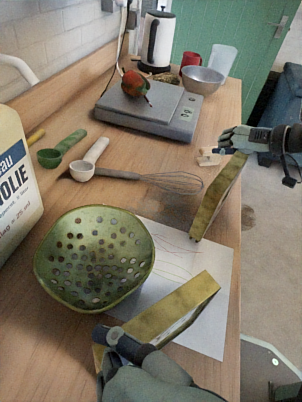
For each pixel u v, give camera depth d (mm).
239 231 550
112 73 1103
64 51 798
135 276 444
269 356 972
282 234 1757
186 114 806
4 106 344
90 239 467
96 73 1023
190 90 997
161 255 481
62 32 761
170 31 1054
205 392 140
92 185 593
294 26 2144
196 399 133
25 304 389
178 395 137
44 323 373
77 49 869
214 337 389
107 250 458
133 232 466
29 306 387
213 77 1062
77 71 872
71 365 342
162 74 1076
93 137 734
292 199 2041
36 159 632
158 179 639
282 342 1247
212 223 557
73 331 371
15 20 578
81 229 468
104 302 376
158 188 615
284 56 2305
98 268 445
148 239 439
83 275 418
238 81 1242
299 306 1393
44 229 489
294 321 1329
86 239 464
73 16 792
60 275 403
